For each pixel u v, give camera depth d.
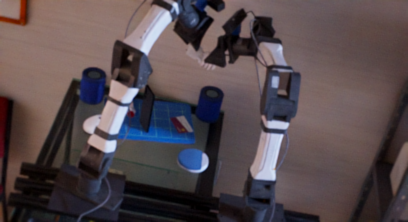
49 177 2.310
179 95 2.780
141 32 2.108
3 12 2.643
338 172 2.907
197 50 2.398
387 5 2.490
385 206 2.639
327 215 3.037
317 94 2.715
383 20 2.522
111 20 2.630
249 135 2.851
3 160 2.937
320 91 2.707
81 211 2.190
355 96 2.703
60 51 2.725
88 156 2.181
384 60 2.608
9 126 2.867
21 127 2.944
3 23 2.683
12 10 2.635
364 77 2.655
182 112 2.705
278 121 2.113
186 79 2.737
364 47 2.587
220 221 2.250
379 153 2.780
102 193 2.248
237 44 2.372
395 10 2.497
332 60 2.629
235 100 2.767
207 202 2.329
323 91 2.706
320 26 2.559
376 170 2.788
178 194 2.329
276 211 2.326
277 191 2.993
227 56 2.664
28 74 2.797
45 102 2.862
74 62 2.746
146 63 2.109
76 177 2.281
